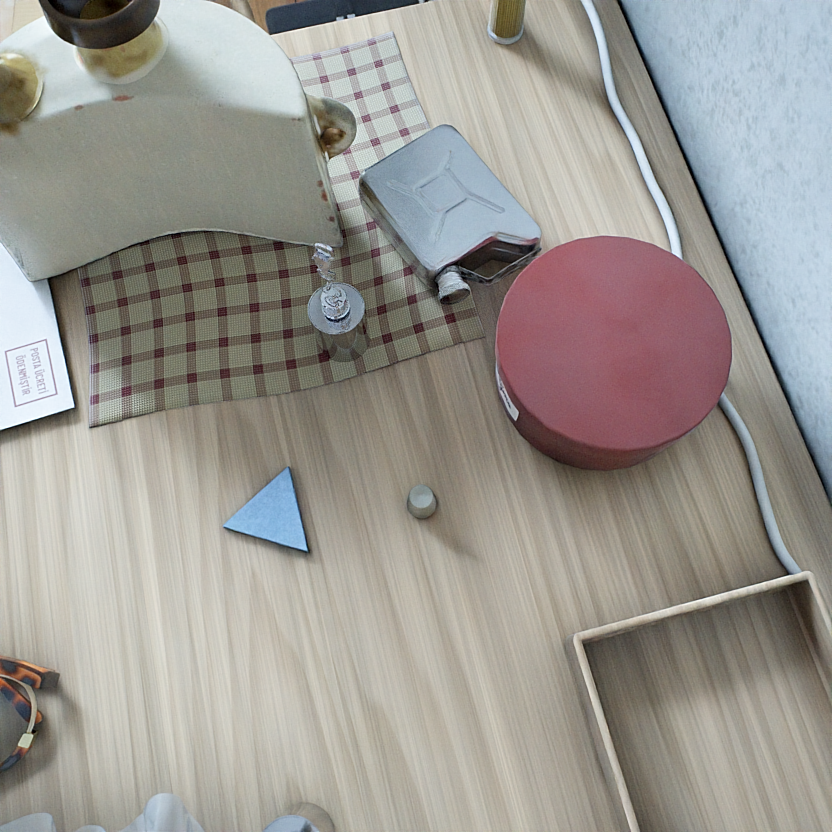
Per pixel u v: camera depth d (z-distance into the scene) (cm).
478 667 42.1
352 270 49.4
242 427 46.4
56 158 41.8
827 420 44.1
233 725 41.4
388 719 41.4
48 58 40.3
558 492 45.0
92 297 49.0
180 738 41.2
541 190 51.1
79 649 42.6
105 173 43.9
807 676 41.4
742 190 46.9
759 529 44.3
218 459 45.8
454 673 42.1
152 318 48.6
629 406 41.0
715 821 39.3
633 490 45.0
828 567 43.6
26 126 39.4
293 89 39.7
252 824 39.9
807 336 44.0
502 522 44.5
